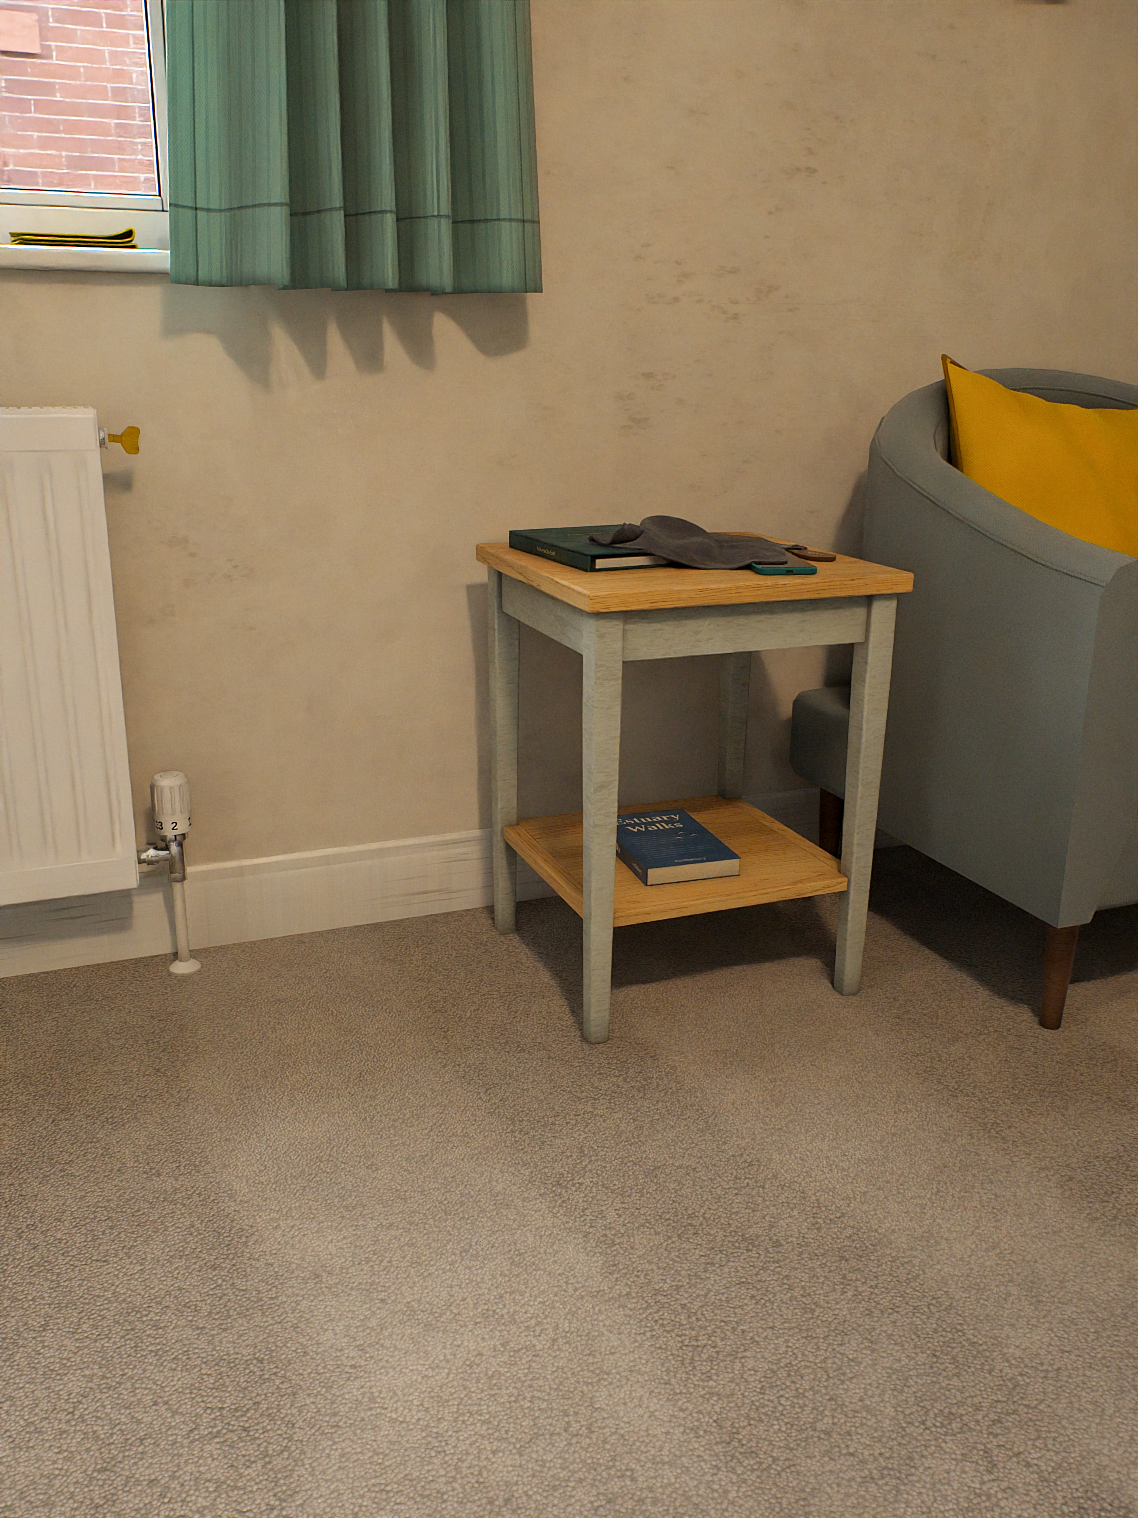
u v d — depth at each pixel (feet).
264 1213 4.256
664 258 6.087
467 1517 3.155
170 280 5.054
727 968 5.976
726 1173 4.485
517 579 5.390
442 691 6.270
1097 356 7.127
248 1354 3.659
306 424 5.702
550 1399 3.512
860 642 5.299
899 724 5.875
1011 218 6.699
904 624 5.768
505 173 5.320
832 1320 3.809
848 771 5.481
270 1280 3.950
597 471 6.253
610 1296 3.897
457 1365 3.627
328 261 5.107
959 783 5.524
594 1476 3.273
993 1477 3.282
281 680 5.970
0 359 5.204
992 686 5.269
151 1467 3.288
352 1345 3.696
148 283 5.323
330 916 6.323
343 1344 3.699
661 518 5.515
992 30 6.376
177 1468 3.285
